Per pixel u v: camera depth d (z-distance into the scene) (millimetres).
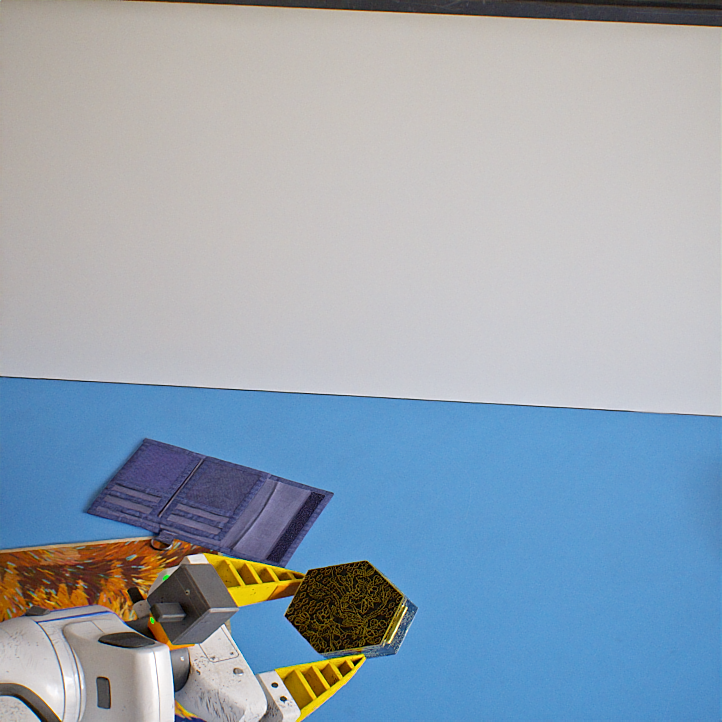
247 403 1282
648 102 936
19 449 1231
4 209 1085
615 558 1146
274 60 926
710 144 967
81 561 1131
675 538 1164
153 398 1285
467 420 1269
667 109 941
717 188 1007
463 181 1019
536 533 1166
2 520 1167
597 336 1181
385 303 1160
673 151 976
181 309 1188
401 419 1269
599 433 1259
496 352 1213
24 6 899
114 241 1111
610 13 828
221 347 1236
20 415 1265
